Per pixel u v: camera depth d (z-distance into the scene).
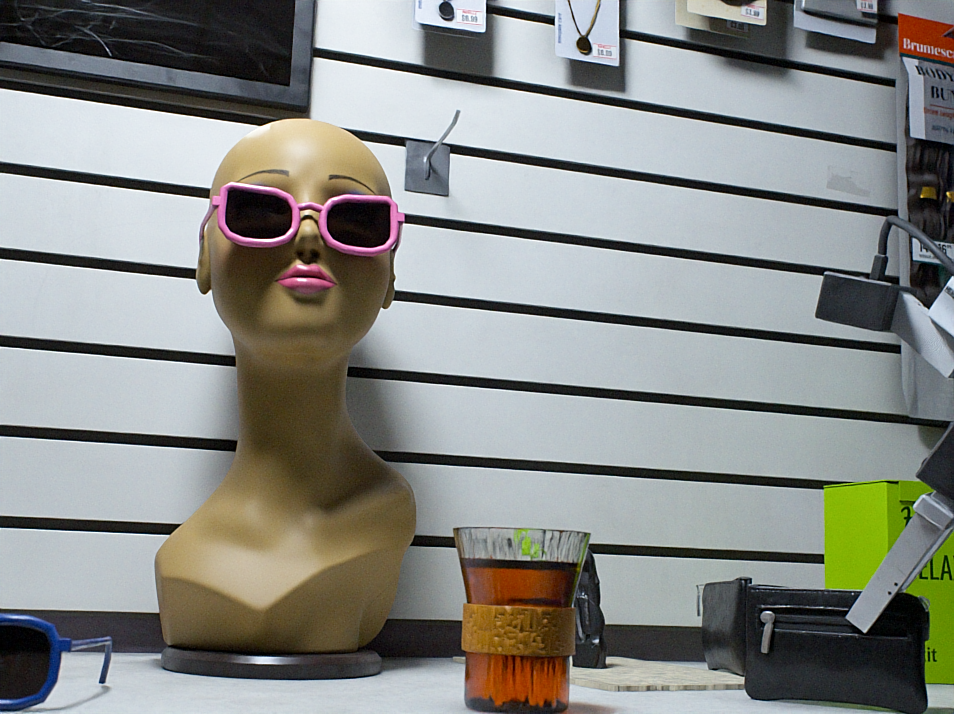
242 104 1.130
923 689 0.791
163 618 0.935
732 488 1.228
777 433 1.253
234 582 0.881
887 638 0.803
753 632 0.851
